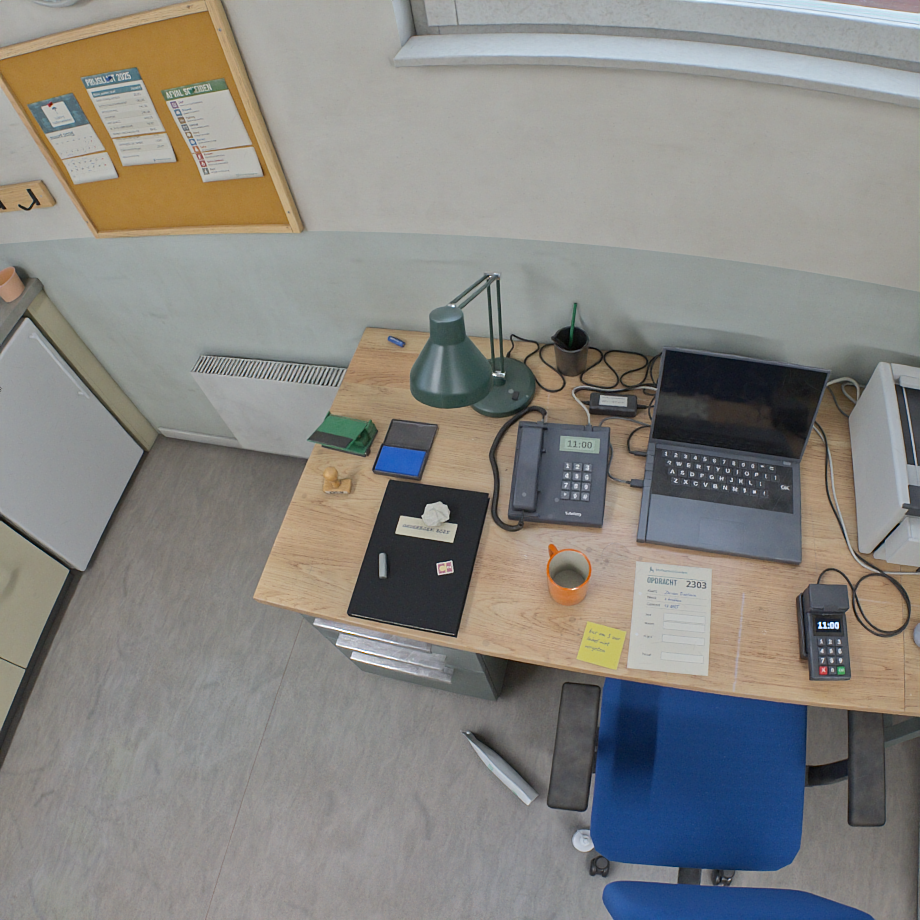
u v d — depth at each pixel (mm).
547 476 1275
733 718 1249
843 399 1337
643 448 1334
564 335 1435
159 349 1951
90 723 1873
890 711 982
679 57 841
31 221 1522
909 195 928
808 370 1110
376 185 1232
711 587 1155
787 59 824
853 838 1439
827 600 1043
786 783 1162
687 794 1180
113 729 1857
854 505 1199
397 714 1812
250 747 1796
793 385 1139
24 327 1739
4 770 1796
